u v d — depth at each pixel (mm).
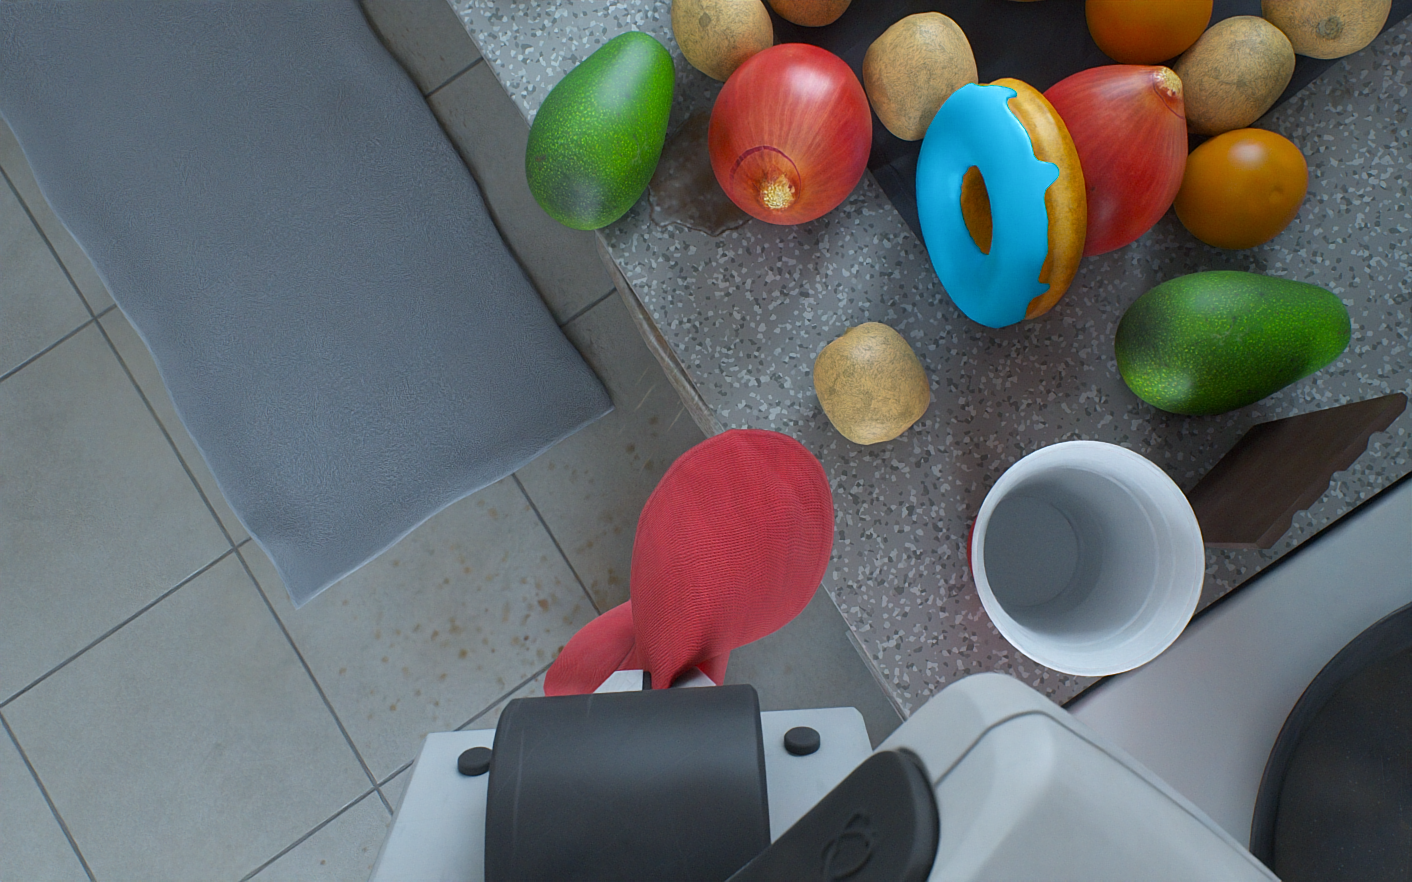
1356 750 511
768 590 280
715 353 546
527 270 1484
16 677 1472
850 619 533
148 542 1478
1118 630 447
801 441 540
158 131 1514
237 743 1454
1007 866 92
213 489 1480
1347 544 530
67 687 1469
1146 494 439
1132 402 535
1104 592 489
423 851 177
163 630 1469
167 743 1457
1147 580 453
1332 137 540
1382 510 530
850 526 536
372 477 1466
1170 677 529
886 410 501
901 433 520
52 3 1533
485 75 1507
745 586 274
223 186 1504
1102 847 94
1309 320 481
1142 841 95
